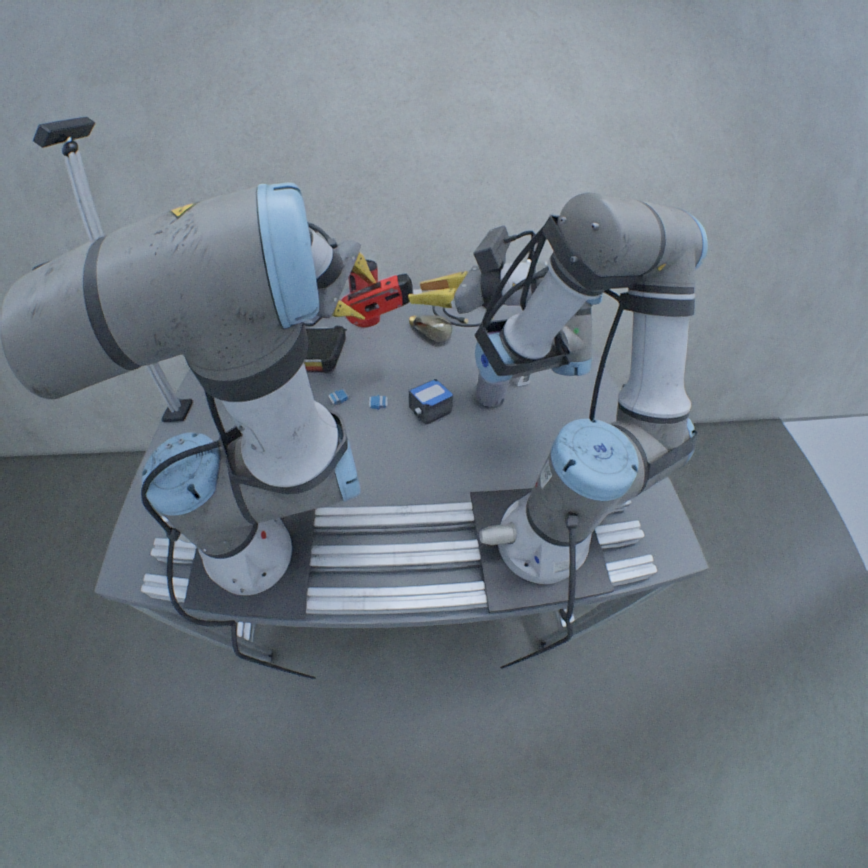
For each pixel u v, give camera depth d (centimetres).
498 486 57.8
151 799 57.3
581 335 45.3
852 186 60.6
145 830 47.8
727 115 60.1
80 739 63.0
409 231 98.2
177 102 55.9
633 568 45.0
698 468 160.2
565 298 31.5
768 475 156.0
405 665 104.1
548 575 41.2
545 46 55.4
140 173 68.0
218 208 12.0
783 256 97.3
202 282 12.3
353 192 87.3
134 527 48.9
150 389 130.4
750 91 50.4
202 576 41.7
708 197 84.9
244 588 39.1
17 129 37.7
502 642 109.5
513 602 41.6
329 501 34.6
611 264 24.1
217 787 67.6
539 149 79.6
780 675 82.7
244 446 29.2
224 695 90.7
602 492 29.7
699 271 108.4
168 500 26.9
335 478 33.1
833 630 87.3
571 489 31.4
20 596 93.4
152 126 58.6
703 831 48.8
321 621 42.6
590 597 44.9
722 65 47.0
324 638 108.9
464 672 102.7
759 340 134.9
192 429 64.3
